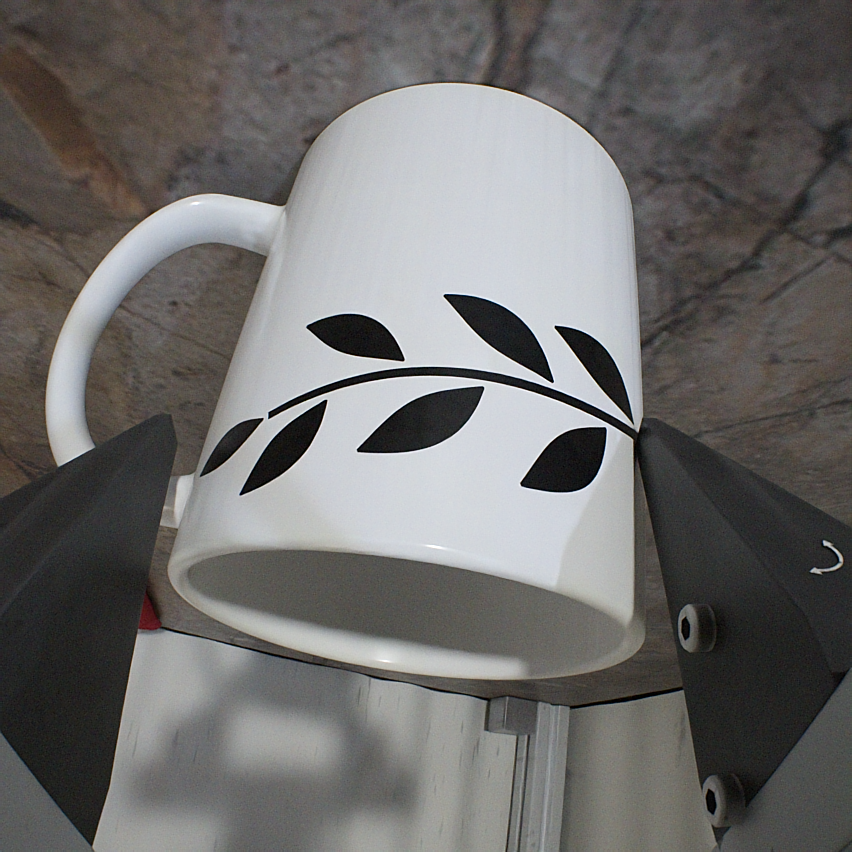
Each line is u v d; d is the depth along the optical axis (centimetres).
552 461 9.7
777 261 16.1
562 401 10.3
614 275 12.5
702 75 12.3
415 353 10.0
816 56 11.5
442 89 13.1
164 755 62.0
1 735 5.9
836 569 7.0
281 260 12.5
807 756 6.1
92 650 8.0
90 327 13.4
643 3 11.2
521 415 9.8
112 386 25.6
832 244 15.3
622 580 9.9
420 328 10.2
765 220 15.1
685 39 11.7
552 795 70.2
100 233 18.2
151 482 10.1
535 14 11.7
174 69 13.5
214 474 10.4
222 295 20.1
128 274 14.3
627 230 14.0
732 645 7.8
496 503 9.1
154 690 64.5
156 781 60.8
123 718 61.5
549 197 12.1
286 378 10.4
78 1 12.2
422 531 8.7
